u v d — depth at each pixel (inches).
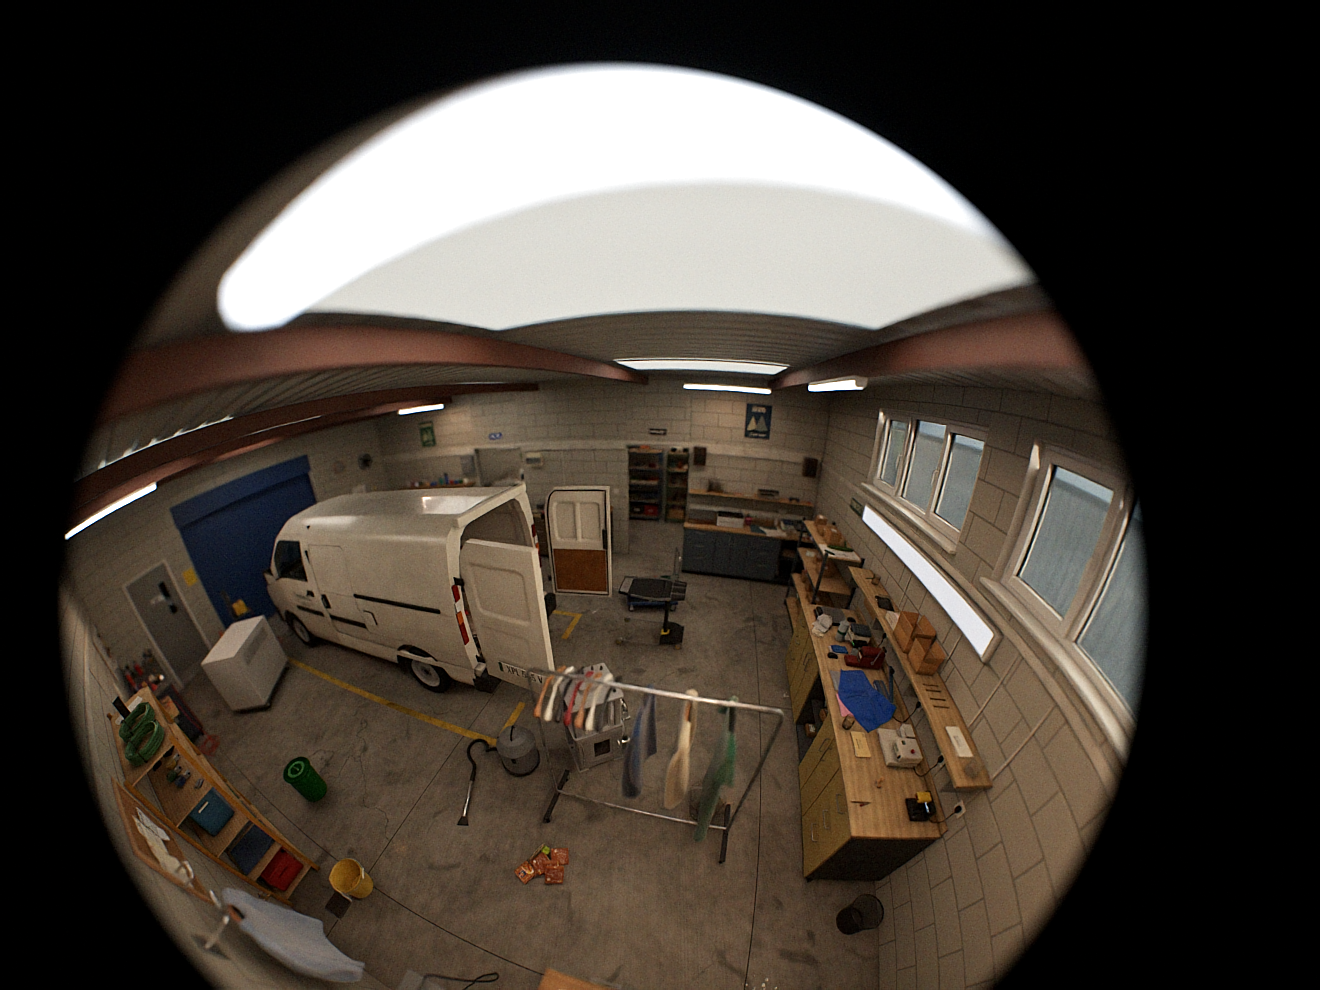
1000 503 52.11
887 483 118.21
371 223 5.98
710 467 224.15
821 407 180.90
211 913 26.24
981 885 36.26
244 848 63.60
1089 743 22.95
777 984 56.92
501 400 238.15
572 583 176.13
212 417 55.57
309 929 41.33
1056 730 31.57
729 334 67.26
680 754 66.12
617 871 89.68
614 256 26.65
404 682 159.72
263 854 64.41
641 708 70.12
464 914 77.00
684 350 96.23
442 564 111.90
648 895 83.02
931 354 30.05
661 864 90.79
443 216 15.02
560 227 20.01
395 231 6.90
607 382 212.77
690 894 82.23
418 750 126.58
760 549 218.25
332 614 148.83
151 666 108.72
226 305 15.54
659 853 93.81
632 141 4.23
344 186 4.62
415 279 25.69
